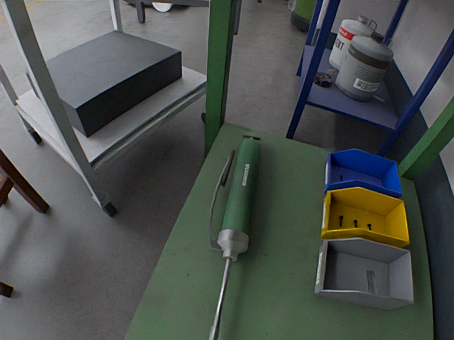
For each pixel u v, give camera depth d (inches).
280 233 20.58
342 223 21.34
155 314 15.77
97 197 24.26
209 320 15.86
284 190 23.42
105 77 24.02
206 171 24.15
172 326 15.37
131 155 33.93
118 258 24.79
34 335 18.36
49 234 25.39
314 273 18.47
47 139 24.10
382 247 17.19
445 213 20.74
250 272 18.31
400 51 38.24
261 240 20.07
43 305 20.41
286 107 43.74
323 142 38.70
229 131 27.97
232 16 19.48
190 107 41.52
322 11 43.44
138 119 25.91
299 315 16.35
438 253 20.06
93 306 21.29
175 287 17.15
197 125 38.74
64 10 80.63
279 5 92.63
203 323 15.69
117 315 21.11
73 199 28.69
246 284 17.70
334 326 15.82
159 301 16.38
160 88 29.31
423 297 17.02
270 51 58.95
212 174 23.98
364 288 17.55
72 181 30.35
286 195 23.08
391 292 16.98
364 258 19.23
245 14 78.53
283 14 83.56
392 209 20.91
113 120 25.60
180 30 64.31
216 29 20.18
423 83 24.94
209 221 19.26
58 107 15.64
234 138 27.32
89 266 23.81
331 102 32.83
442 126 19.66
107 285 22.83
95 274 23.37
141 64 25.99
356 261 19.05
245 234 18.17
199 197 22.25
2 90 43.36
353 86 32.72
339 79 34.56
